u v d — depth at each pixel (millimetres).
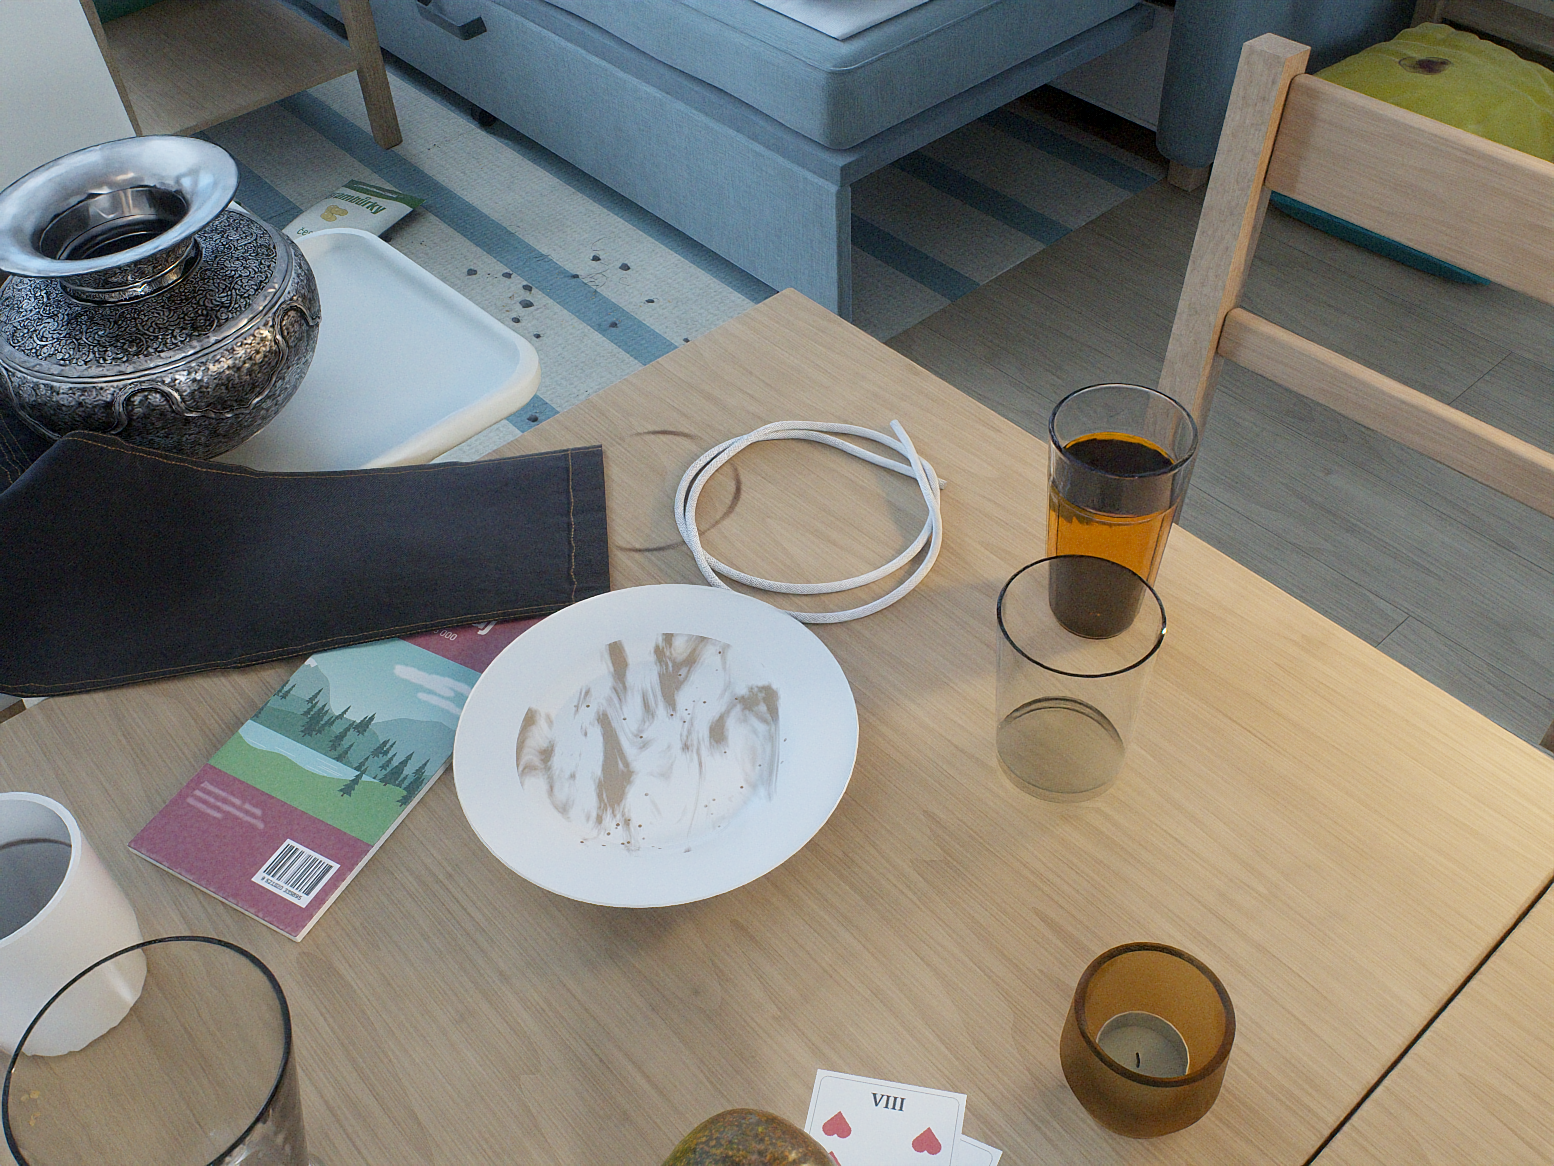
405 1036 636
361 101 2805
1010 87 2117
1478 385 2077
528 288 2331
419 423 948
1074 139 2588
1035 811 704
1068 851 688
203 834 708
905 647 781
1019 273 2315
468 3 2507
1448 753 717
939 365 2160
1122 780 715
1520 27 2413
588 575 821
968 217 2425
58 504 793
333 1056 631
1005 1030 626
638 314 2273
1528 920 651
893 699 757
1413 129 961
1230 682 755
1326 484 1946
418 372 986
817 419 916
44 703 779
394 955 664
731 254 2272
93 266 789
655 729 741
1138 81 2459
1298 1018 624
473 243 2436
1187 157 2382
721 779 718
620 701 755
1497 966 636
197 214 823
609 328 2251
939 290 2283
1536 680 1698
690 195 2276
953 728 742
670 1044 629
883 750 734
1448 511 1901
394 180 2591
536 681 755
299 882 687
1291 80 1011
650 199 2375
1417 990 630
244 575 838
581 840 688
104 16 2712
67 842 635
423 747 740
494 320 1000
